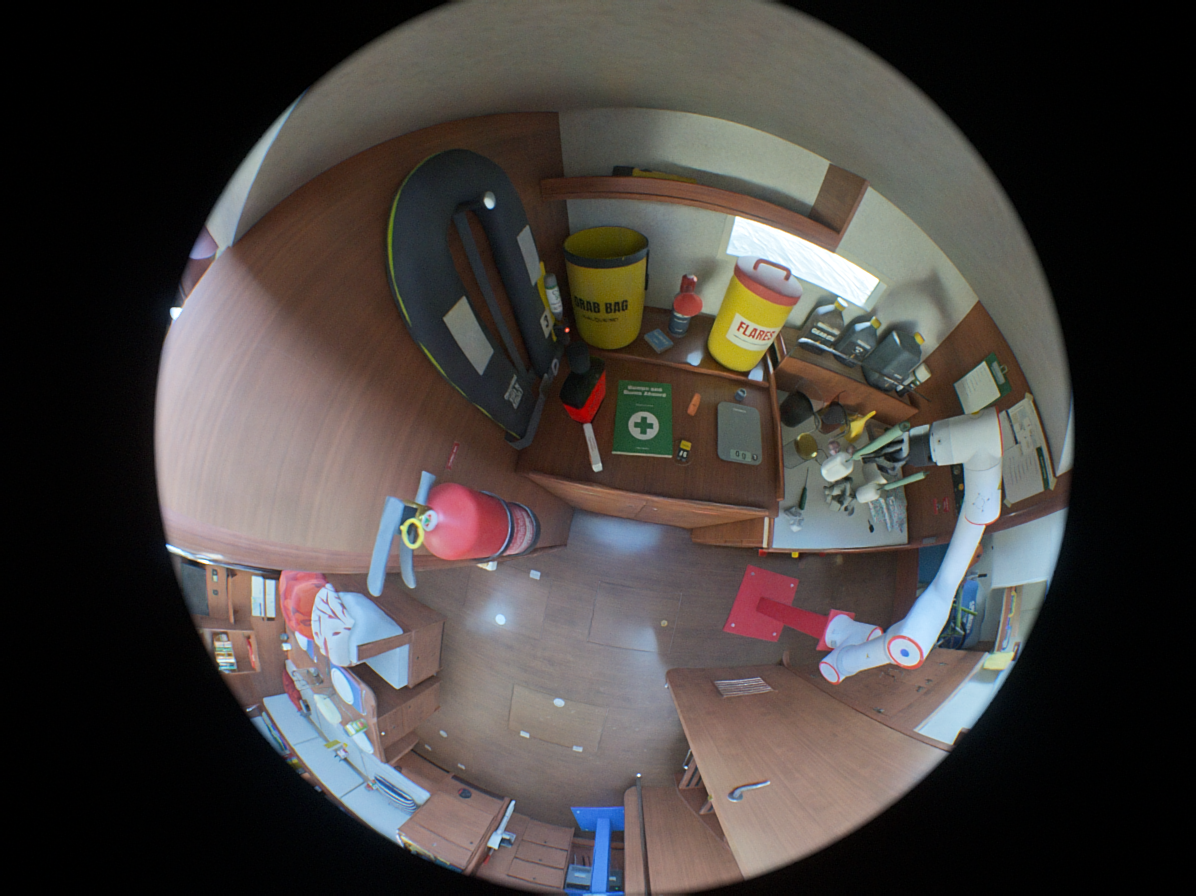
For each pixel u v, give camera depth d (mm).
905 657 155
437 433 324
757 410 631
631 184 350
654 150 363
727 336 614
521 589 1276
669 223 549
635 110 268
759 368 711
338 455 159
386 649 610
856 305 533
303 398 111
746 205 331
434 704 806
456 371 272
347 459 171
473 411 410
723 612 1192
